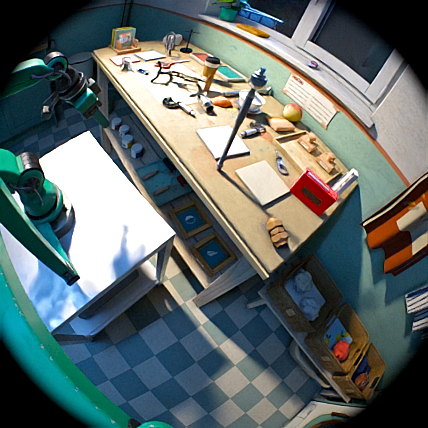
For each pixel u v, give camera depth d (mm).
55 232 512
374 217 729
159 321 1125
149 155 1301
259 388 1030
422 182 508
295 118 798
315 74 684
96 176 686
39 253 280
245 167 601
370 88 648
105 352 938
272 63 831
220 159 549
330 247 1048
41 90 1160
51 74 252
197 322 1179
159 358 1013
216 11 928
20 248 483
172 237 671
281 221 504
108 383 841
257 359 1134
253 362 1119
